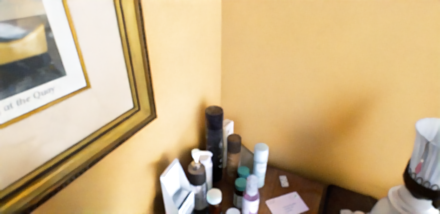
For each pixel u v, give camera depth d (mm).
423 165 581
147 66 554
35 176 401
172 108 747
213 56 898
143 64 545
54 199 469
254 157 885
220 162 923
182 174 743
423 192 600
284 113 941
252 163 957
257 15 819
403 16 652
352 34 722
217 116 813
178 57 713
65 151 443
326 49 773
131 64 524
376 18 679
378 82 749
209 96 946
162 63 657
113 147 524
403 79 717
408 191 672
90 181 536
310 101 873
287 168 1053
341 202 888
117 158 592
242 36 876
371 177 901
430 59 668
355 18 701
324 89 832
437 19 625
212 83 943
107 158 564
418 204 639
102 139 505
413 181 611
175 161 708
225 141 963
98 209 576
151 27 589
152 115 610
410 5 635
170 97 725
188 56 757
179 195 745
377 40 701
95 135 487
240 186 810
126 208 665
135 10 488
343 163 926
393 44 689
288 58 839
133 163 648
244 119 1037
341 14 712
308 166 1001
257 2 800
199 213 844
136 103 568
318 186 954
